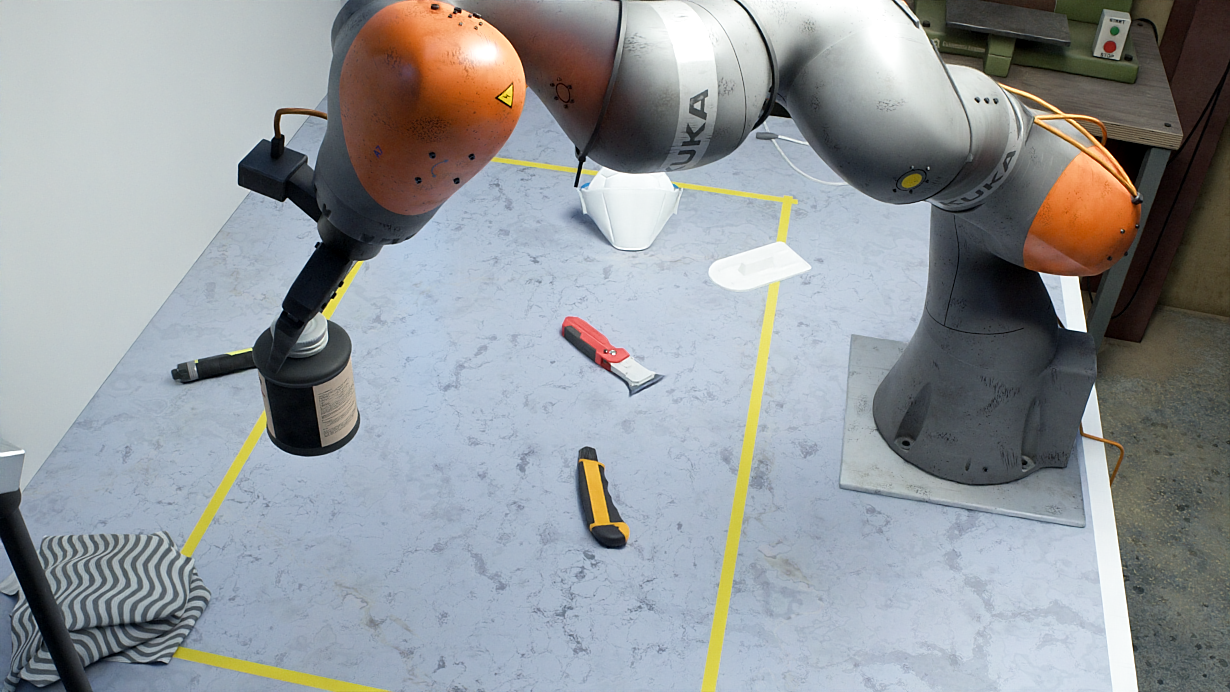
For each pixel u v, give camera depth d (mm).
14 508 785
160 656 1304
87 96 1476
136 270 1670
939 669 1366
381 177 900
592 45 939
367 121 867
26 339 1435
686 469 1577
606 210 1905
